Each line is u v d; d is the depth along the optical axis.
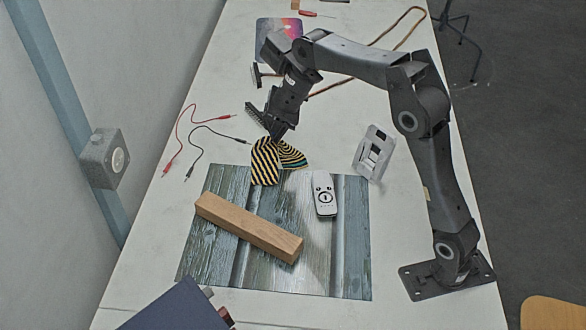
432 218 0.803
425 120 0.687
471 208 1.024
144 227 0.965
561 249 2.025
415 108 0.686
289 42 0.906
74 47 0.747
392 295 0.868
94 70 0.819
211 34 1.652
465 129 2.584
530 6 3.675
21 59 0.618
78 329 0.841
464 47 3.207
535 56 3.147
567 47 3.241
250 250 0.928
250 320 0.826
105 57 0.857
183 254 0.917
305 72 0.880
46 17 0.665
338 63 0.774
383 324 0.827
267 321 0.826
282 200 1.022
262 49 0.922
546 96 2.824
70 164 0.765
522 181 2.310
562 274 1.935
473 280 0.884
